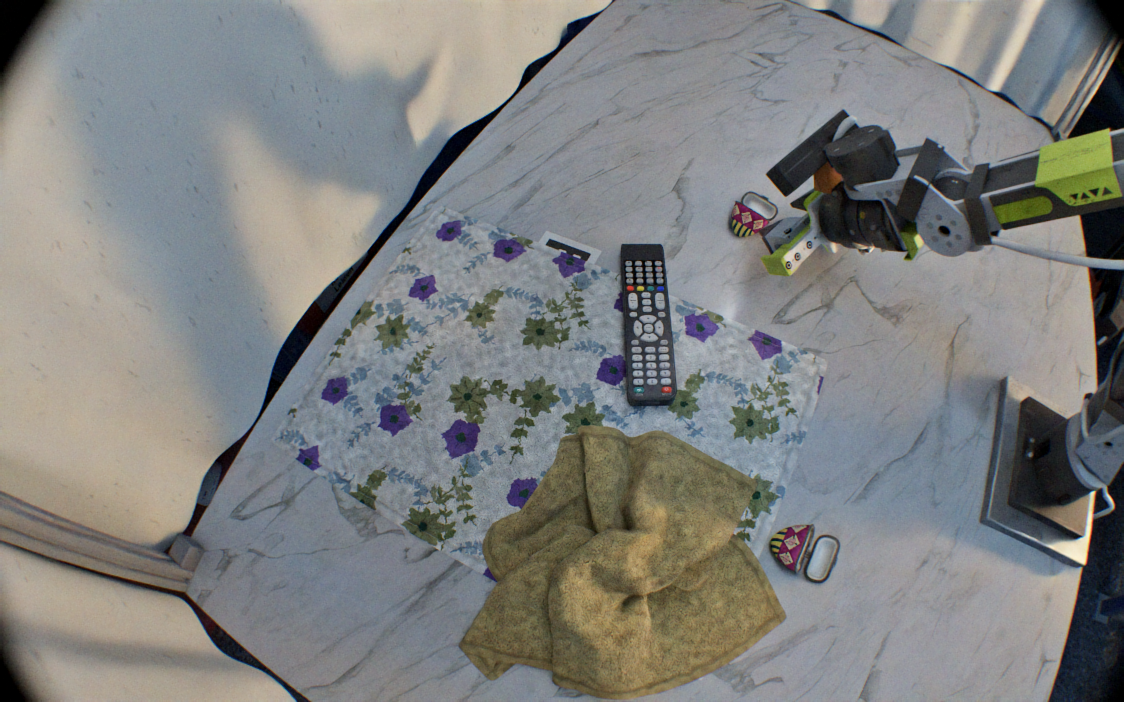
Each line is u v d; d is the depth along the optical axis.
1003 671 0.416
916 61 0.876
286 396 0.590
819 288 0.632
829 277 0.638
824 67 0.841
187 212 0.412
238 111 0.405
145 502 0.448
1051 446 0.462
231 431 0.551
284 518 0.529
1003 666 0.419
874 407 0.563
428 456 0.553
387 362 0.600
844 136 0.462
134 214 0.351
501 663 0.463
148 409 0.436
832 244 0.550
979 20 0.748
